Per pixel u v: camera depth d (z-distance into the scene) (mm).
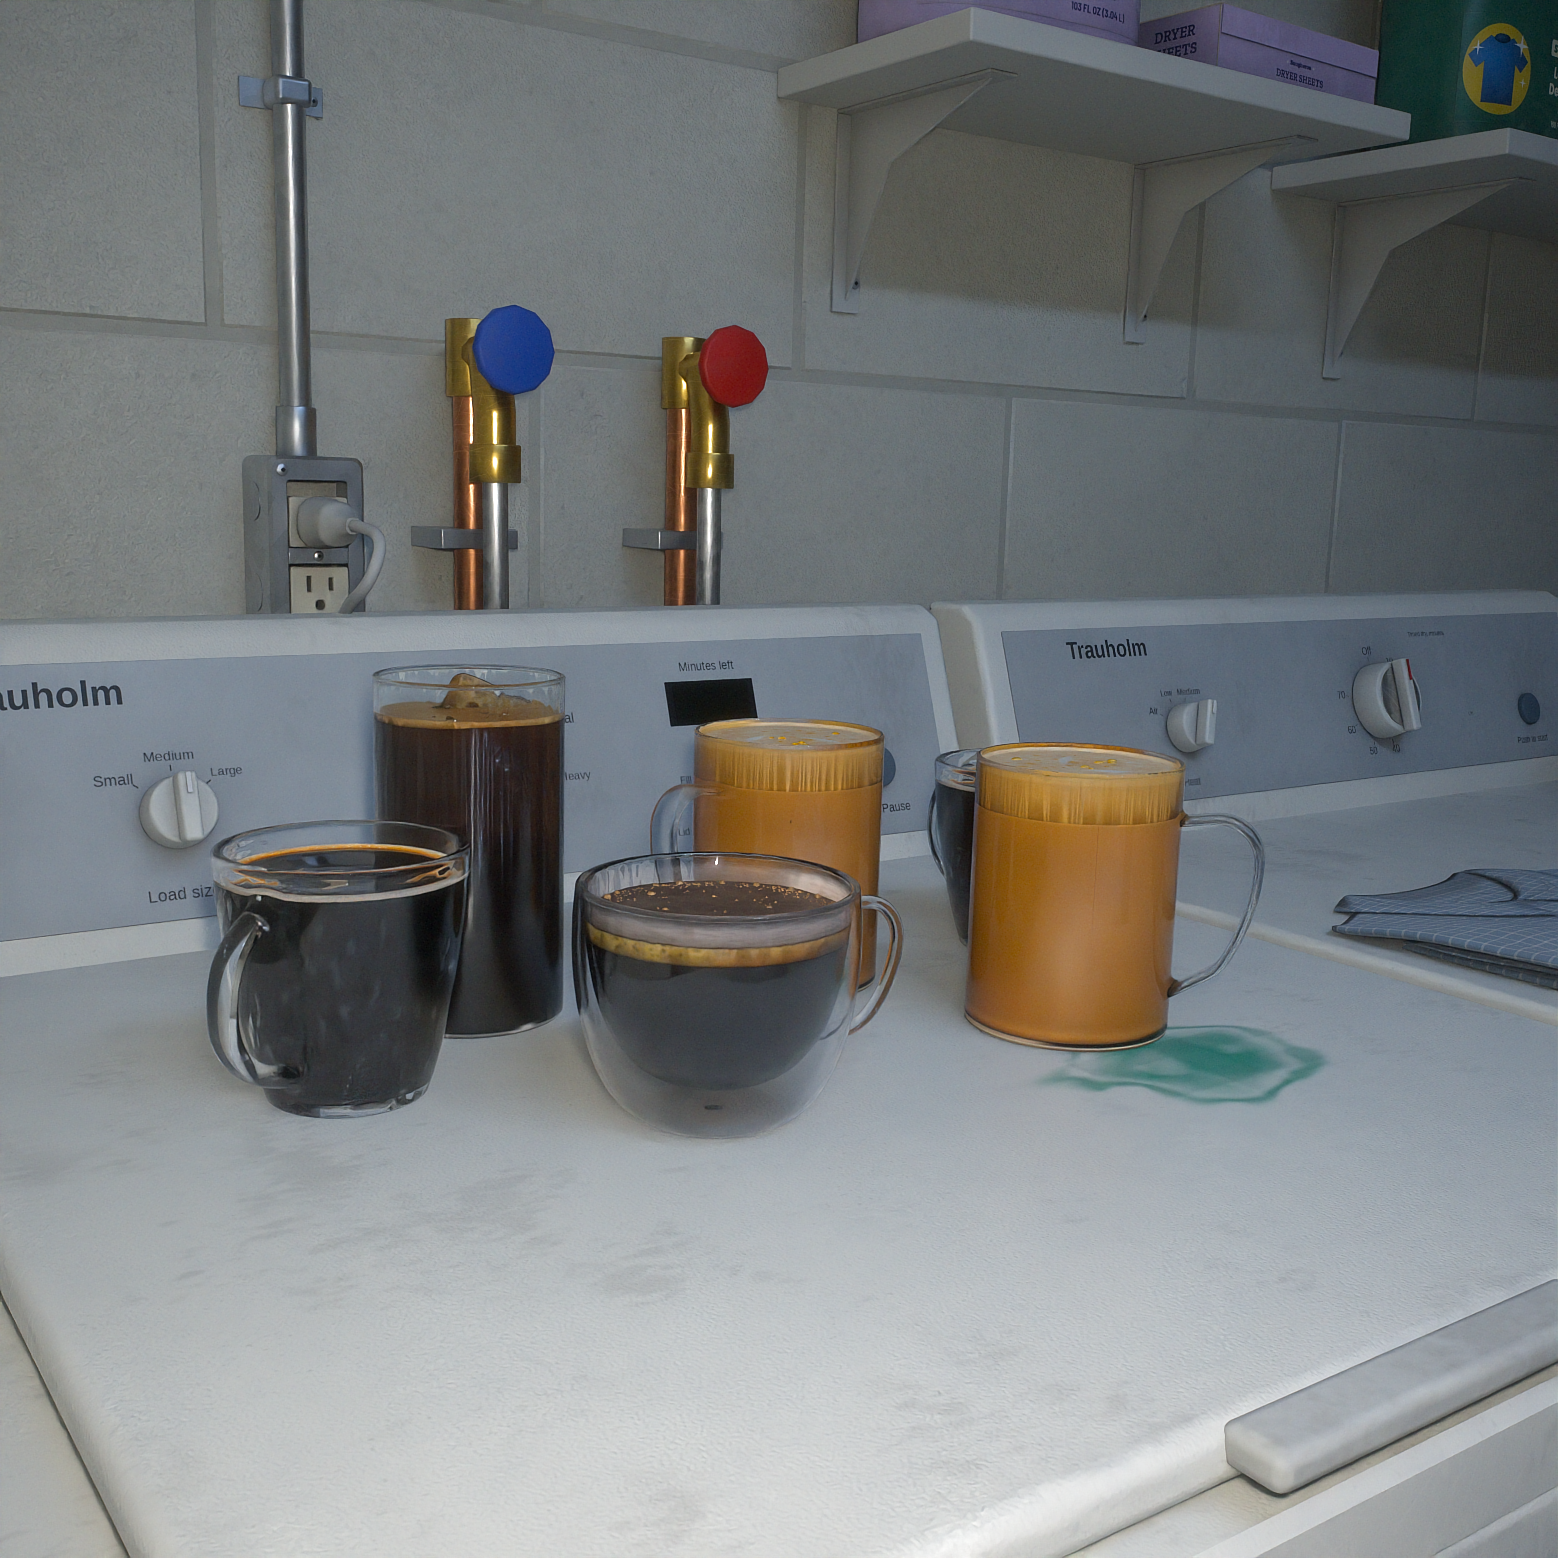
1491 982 816
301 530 944
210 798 783
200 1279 436
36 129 886
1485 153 1263
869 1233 474
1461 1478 421
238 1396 382
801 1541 335
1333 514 1549
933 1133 549
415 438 1032
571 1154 524
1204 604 1219
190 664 804
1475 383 1640
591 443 1102
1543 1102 594
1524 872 1029
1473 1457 423
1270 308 1452
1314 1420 385
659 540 1087
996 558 1318
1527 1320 435
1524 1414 435
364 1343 407
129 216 918
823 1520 342
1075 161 1299
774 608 1016
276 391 980
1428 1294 447
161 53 914
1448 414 1620
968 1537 341
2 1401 415
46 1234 460
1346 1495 396
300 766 826
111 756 777
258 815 810
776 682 993
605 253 1085
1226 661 1210
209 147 939
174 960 718
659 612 969
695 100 1104
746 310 1152
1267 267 1442
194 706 802
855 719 1021
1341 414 1532
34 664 765
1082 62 1027
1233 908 949
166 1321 415
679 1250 461
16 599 918
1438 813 1258
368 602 1032
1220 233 1403
